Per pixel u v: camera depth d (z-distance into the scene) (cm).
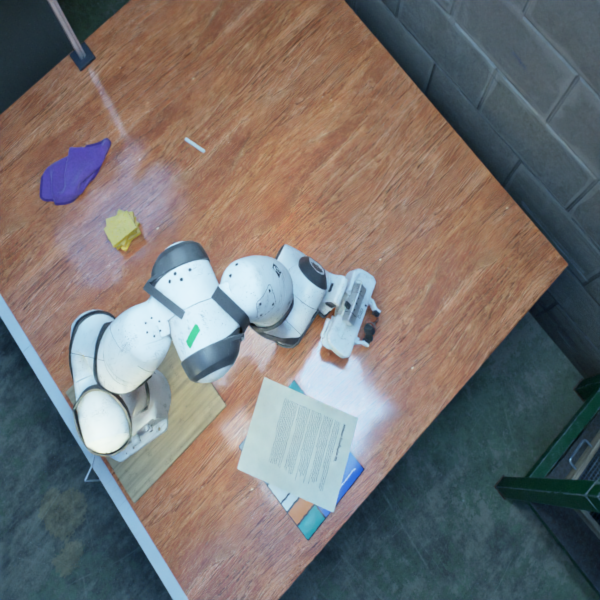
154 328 96.0
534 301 155.8
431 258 158.7
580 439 198.7
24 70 231.6
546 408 225.1
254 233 160.9
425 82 198.9
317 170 164.7
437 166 164.5
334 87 170.2
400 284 157.3
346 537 215.9
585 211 168.5
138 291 157.8
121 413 113.8
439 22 173.9
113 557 215.5
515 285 156.8
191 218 162.1
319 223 161.3
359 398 150.9
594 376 216.4
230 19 175.6
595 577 189.4
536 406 225.3
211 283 98.0
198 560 143.0
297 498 145.7
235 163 165.5
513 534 215.4
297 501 145.5
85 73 172.3
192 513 145.3
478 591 211.4
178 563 142.9
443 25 173.1
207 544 143.7
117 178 165.0
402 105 168.7
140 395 128.4
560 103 152.7
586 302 195.8
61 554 215.9
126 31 175.2
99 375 104.2
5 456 223.8
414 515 217.3
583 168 159.0
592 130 148.1
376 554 214.5
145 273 158.8
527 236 159.7
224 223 161.7
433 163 164.7
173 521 145.0
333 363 152.9
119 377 100.5
